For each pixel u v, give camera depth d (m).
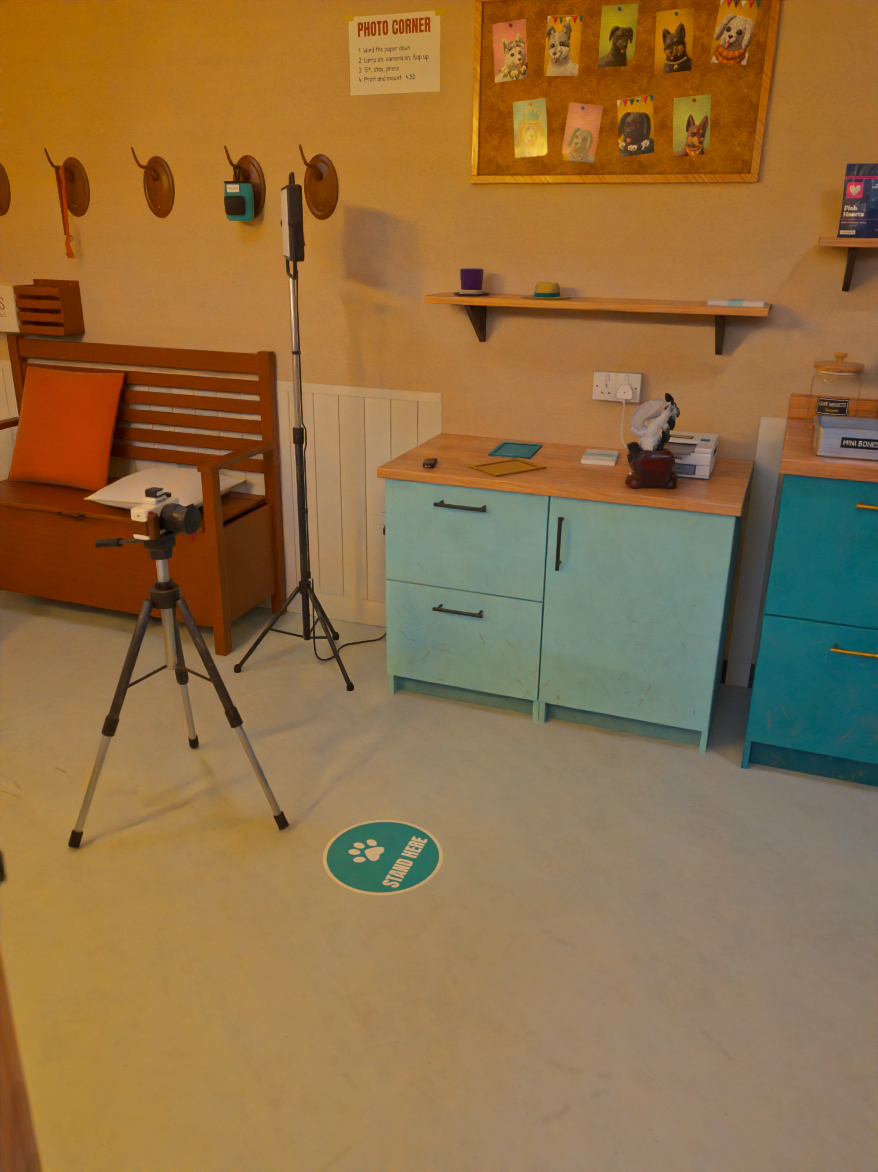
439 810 2.441
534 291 2.936
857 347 2.669
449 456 2.876
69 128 3.319
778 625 2.455
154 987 1.869
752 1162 1.535
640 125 2.664
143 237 3.360
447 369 3.122
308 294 3.208
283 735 2.789
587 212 2.804
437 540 2.771
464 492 2.689
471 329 3.047
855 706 2.455
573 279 2.882
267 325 3.302
